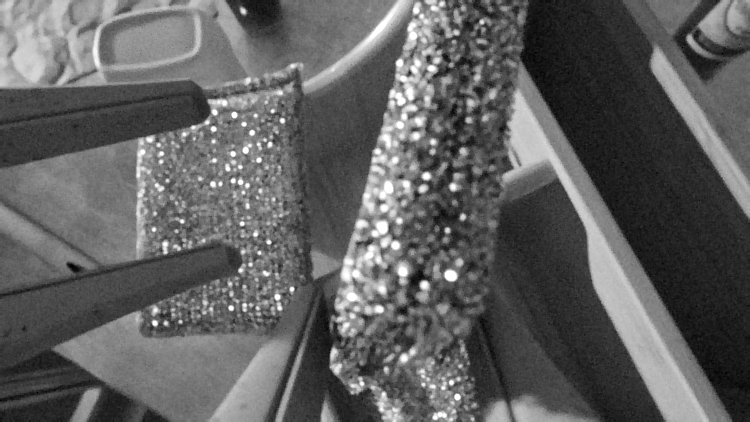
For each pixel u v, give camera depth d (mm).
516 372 61
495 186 68
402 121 70
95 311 93
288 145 213
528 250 265
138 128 112
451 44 75
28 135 103
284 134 213
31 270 403
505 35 78
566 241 205
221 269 101
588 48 219
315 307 87
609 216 173
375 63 228
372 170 74
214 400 370
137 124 111
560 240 211
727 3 316
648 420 206
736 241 183
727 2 316
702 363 246
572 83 246
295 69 224
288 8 430
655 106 193
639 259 261
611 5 192
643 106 200
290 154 212
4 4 457
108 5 446
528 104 184
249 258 207
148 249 217
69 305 91
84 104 102
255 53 424
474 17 77
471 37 76
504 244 287
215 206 213
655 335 165
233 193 212
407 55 80
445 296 56
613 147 236
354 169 305
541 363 63
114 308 96
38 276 402
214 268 98
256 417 59
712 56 356
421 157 66
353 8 424
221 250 98
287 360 71
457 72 72
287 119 215
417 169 64
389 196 63
